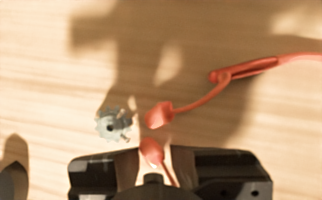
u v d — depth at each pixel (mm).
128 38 214
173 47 205
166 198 108
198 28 197
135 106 222
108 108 223
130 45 214
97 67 226
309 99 184
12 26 243
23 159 267
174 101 212
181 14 199
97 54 224
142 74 216
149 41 209
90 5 218
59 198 262
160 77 212
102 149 239
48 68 240
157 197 109
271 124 194
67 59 233
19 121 260
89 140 241
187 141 215
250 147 201
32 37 239
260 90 192
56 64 237
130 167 182
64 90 239
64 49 232
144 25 208
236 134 203
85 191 153
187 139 214
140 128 225
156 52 209
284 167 197
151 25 207
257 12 184
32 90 249
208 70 200
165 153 222
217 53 196
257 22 185
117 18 214
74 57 231
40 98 248
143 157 213
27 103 253
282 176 198
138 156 206
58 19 229
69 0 223
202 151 136
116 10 213
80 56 229
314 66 180
